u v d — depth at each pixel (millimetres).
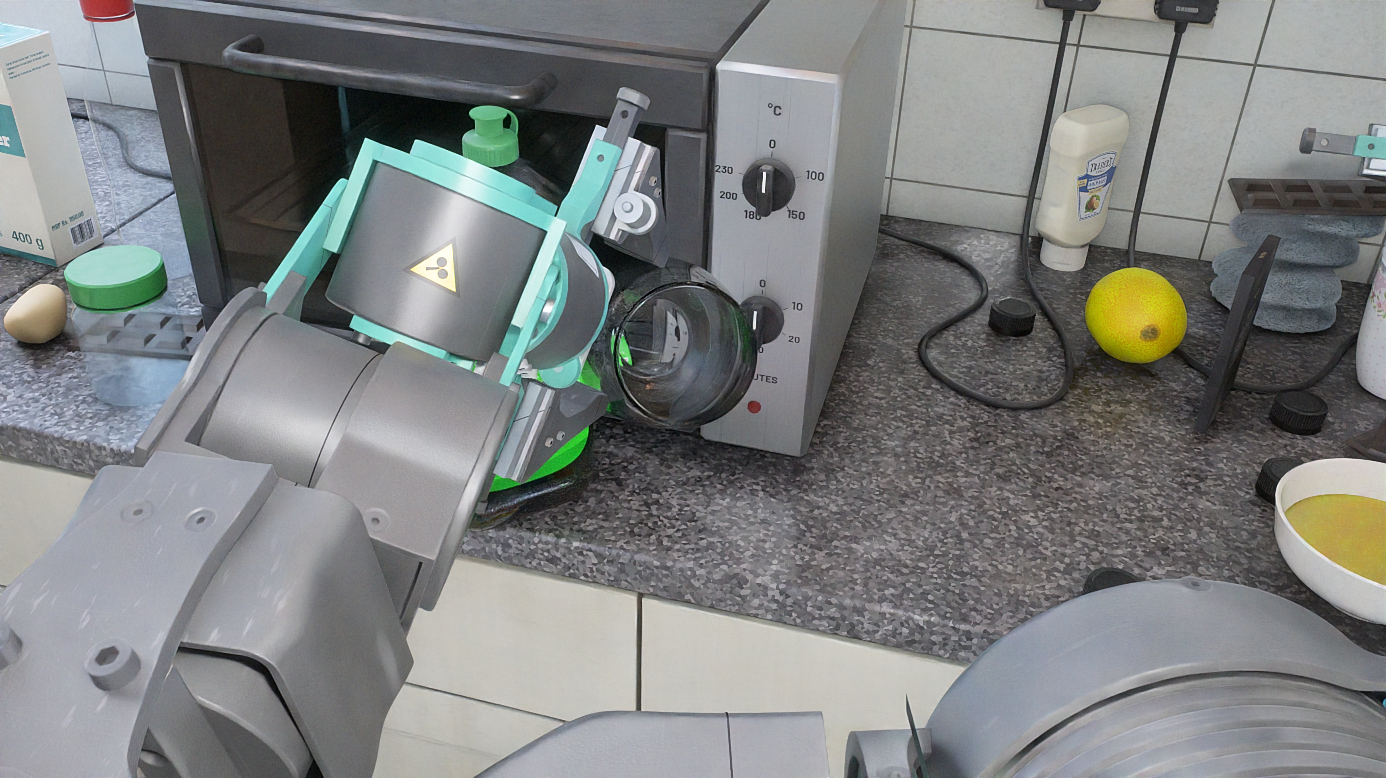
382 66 764
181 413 288
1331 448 908
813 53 727
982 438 903
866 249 1018
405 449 299
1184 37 1063
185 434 285
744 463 867
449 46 745
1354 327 1064
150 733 231
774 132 721
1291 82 1059
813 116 709
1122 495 851
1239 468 882
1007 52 1110
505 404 318
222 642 239
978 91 1135
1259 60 1057
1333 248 1012
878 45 839
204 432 297
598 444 880
